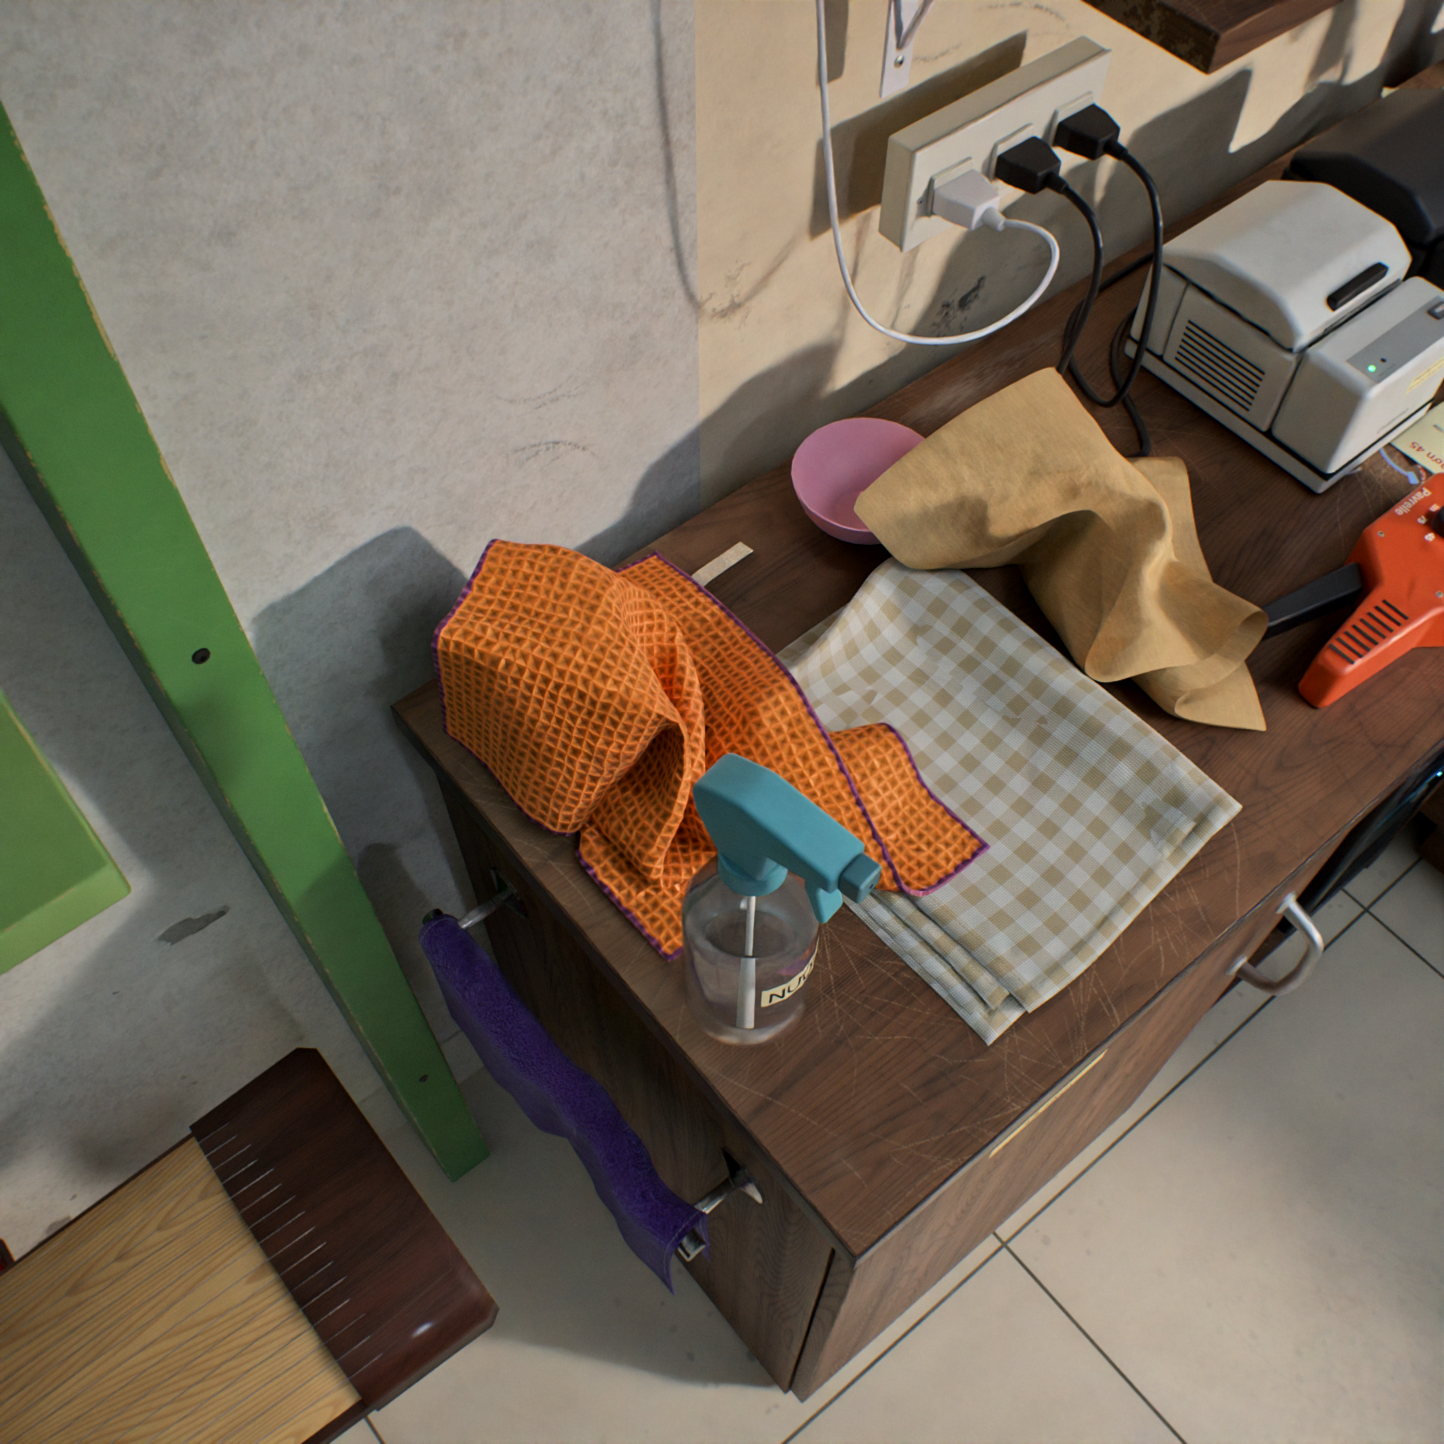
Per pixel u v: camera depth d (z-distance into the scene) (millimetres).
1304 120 1319
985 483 954
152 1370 852
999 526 980
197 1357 846
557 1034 1248
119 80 585
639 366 935
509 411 883
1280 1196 1501
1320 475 1018
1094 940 843
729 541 1013
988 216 891
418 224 738
